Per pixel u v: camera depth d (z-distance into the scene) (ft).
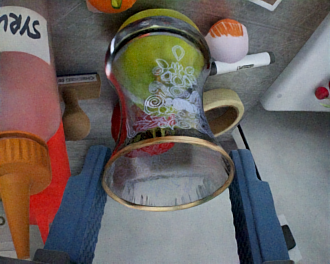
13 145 0.509
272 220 0.406
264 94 1.855
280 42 1.372
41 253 0.343
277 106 1.855
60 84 1.113
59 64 1.103
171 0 1.026
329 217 1.978
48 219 0.768
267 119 2.315
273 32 1.303
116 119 1.264
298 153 2.231
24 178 0.531
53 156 0.760
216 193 0.531
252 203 0.433
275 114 2.392
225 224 1.653
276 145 2.184
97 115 1.414
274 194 1.909
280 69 1.548
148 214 1.527
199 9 1.093
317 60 1.579
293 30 1.327
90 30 1.027
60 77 1.129
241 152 0.530
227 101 1.492
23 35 0.614
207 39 1.108
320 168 2.236
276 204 1.868
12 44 0.585
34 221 0.754
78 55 1.099
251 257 0.364
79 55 1.101
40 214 0.728
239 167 0.501
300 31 1.345
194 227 1.576
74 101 1.116
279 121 2.361
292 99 1.842
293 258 1.540
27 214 0.511
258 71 1.507
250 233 0.392
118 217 1.459
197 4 1.072
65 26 0.979
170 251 1.453
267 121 2.301
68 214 0.410
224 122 1.715
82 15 0.967
